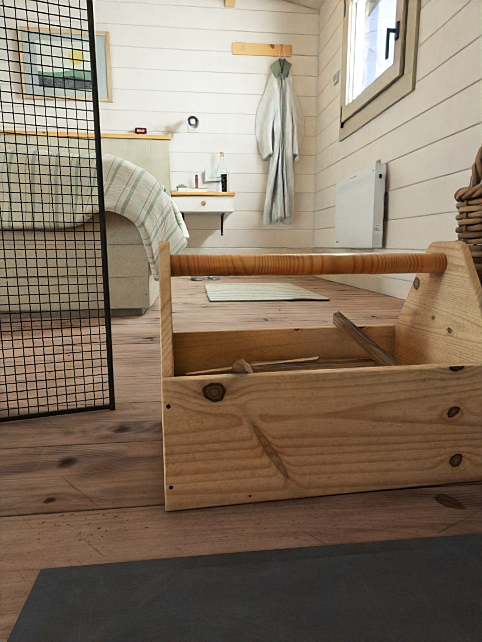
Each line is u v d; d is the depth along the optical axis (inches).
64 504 17.38
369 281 98.20
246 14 129.08
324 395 17.12
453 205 66.38
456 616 11.86
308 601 12.32
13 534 15.62
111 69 126.78
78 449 22.04
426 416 18.03
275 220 137.31
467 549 14.43
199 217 136.94
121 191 57.01
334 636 11.24
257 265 20.13
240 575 13.28
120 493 18.14
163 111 130.86
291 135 130.79
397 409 17.75
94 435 23.66
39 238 59.24
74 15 124.06
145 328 54.04
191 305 74.57
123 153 129.87
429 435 18.20
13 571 13.87
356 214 95.87
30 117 126.93
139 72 128.31
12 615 12.24
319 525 16.06
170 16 126.87
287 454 17.26
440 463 18.51
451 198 66.85
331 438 17.47
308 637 11.21
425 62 73.55
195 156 133.86
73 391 30.75
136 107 129.73
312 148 137.48
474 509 17.05
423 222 74.96
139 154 130.42
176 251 62.64
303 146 137.06
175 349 24.93
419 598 12.44
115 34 126.01
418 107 75.91
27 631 11.51
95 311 62.81
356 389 17.31
